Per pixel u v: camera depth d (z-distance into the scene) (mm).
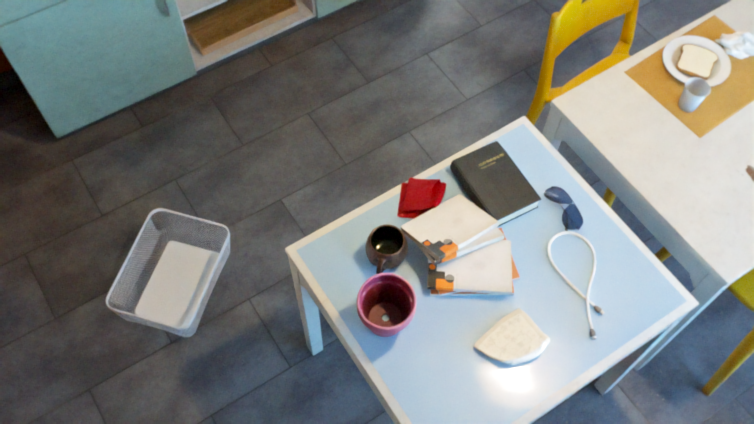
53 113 2813
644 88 2241
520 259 1953
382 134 3064
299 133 3061
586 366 1812
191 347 2604
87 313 2662
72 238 2808
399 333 1848
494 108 3137
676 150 2131
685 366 2594
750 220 2021
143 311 2666
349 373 2565
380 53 3279
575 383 1792
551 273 1934
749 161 2115
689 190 2065
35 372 2554
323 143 3038
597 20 2558
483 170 2035
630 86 2244
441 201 2037
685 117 2189
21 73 2598
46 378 2544
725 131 2166
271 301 2693
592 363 1816
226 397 2519
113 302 2582
